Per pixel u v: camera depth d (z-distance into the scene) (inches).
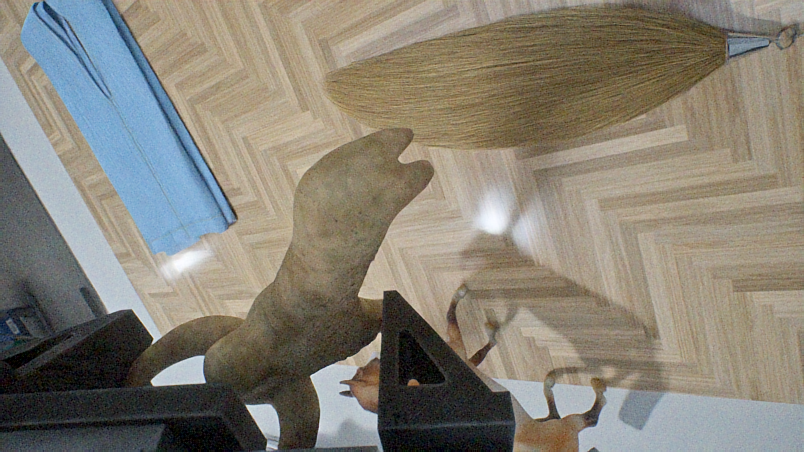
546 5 12.38
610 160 13.22
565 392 17.71
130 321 5.89
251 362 4.90
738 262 12.63
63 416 3.63
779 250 12.02
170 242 27.48
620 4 11.53
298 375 5.39
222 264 26.43
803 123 10.70
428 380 5.26
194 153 22.82
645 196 13.14
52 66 25.41
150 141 24.32
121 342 5.69
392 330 5.17
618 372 16.04
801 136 10.81
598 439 17.86
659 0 11.10
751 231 12.16
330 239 3.94
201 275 28.22
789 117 10.78
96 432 3.60
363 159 4.05
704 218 12.60
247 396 5.50
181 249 27.69
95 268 36.65
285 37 17.30
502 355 18.45
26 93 29.89
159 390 3.71
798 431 13.81
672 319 14.26
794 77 10.44
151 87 22.29
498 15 13.11
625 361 15.72
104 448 3.49
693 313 13.85
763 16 10.27
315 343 5.14
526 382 18.51
